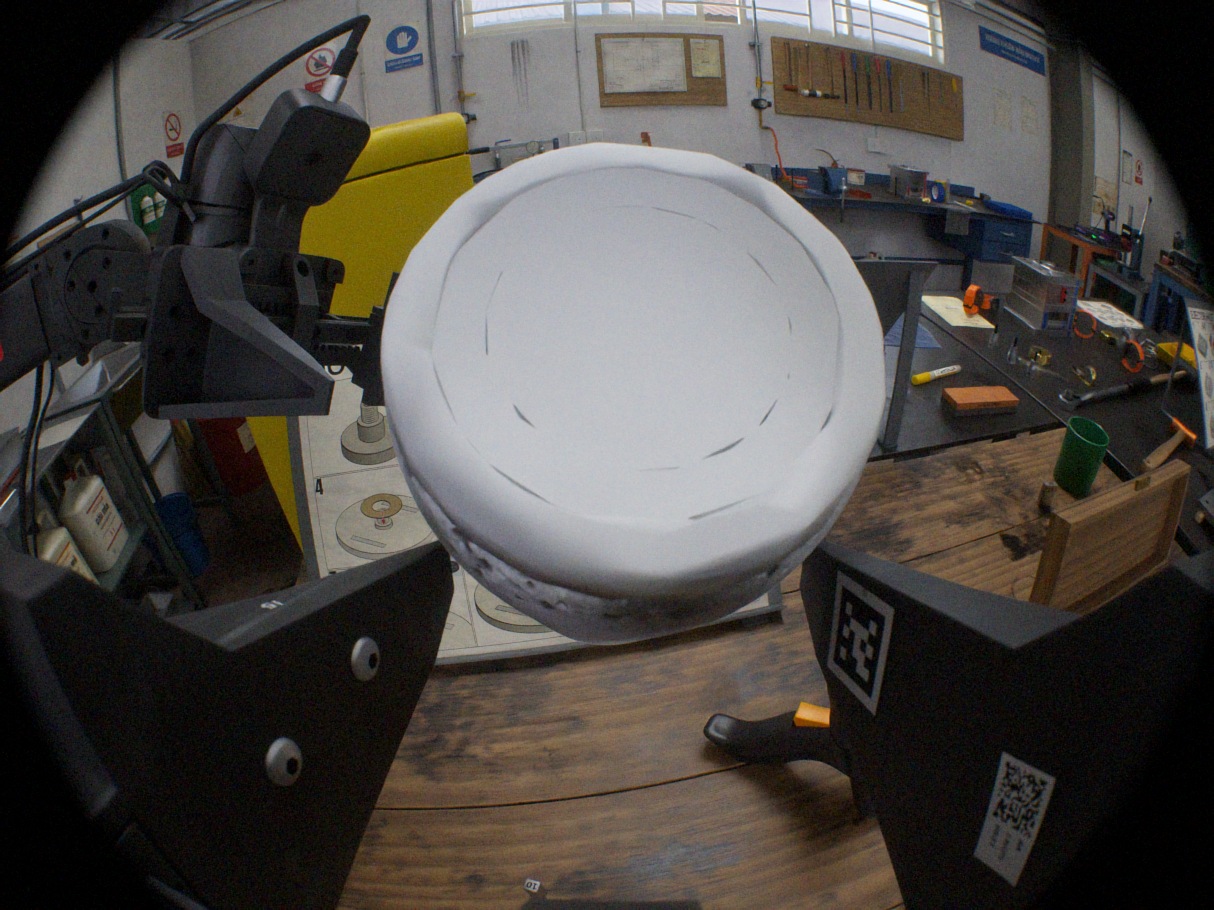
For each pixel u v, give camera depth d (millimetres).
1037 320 1140
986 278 3436
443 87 2407
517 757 435
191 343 161
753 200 75
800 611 545
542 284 73
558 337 71
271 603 61
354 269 1440
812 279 71
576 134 2637
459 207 73
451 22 2204
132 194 1678
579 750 440
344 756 62
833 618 82
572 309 72
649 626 71
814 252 72
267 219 209
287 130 181
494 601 519
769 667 494
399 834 368
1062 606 441
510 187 74
